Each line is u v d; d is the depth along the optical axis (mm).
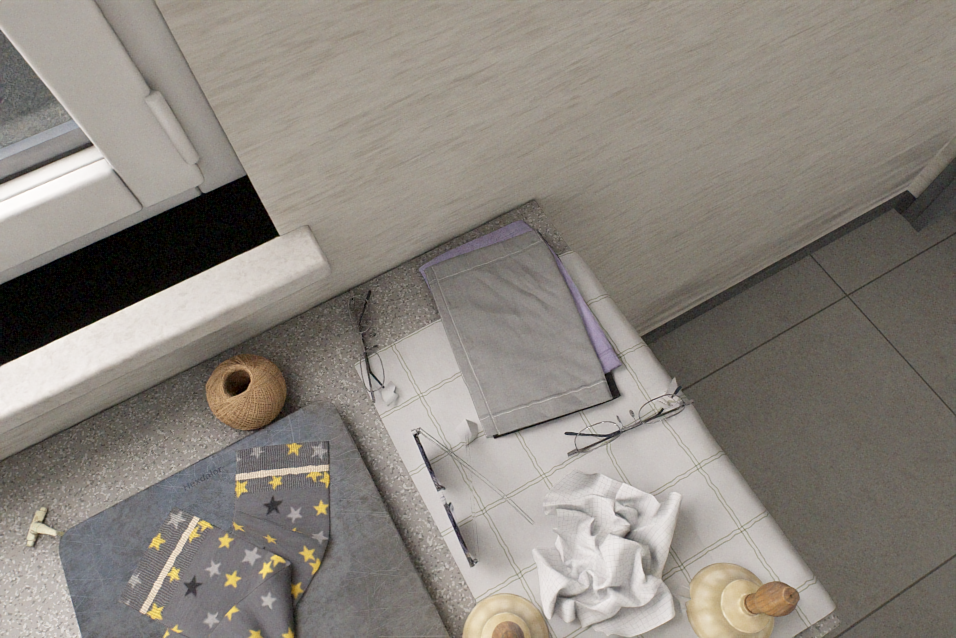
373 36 544
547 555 675
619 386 759
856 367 1707
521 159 791
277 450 711
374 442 745
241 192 709
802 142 1186
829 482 1590
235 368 716
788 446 1629
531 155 795
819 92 1054
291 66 528
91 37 499
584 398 742
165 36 550
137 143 591
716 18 759
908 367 1702
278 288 666
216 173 693
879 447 1620
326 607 648
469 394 763
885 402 1666
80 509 725
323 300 822
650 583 636
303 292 787
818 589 666
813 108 1092
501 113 704
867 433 1636
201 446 750
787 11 821
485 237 841
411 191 734
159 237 689
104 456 749
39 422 734
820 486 1587
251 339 803
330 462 707
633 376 761
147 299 659
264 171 603
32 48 484
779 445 1631
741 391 1691
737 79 893
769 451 1625
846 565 1513
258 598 635
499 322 781
